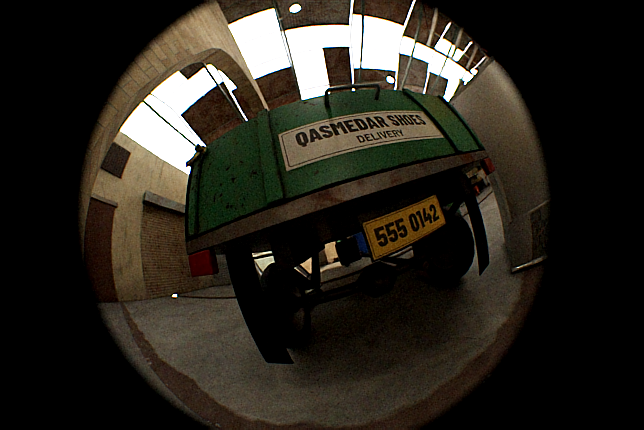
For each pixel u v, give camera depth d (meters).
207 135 3.340
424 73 2.264
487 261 0.227
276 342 0.292
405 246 0.217
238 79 1.356
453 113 0.218
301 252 0.317
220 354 0.346
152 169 1.917
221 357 0.322
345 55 2.180
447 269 0.472
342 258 1.438
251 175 0.230
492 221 0.558
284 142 0.237
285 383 0.218
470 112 0.190
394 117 0.225
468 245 0.325
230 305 1.306
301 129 0.240
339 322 0.627
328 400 0.130
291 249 0.247
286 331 0.377
